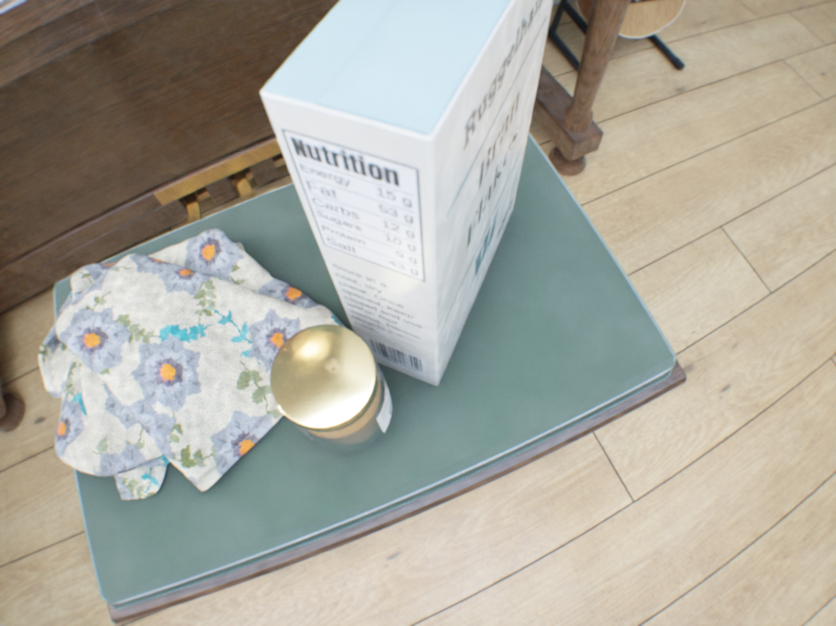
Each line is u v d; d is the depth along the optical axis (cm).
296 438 40.6
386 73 17.5
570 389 42.1
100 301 37.6
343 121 17.1
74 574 78.6
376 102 16.9
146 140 83.9
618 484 86.0
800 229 108.4
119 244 99.7
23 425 90.7
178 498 38.4
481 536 82.9
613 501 84.7
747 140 120.2
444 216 22.0
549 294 45.8
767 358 95.1
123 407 36.2
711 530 81.6
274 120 18.5
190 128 86.9
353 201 21.6
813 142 120.6
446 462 39.7
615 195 112.2
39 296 103.7
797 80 131.6
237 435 39.1
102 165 82.9
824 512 81.3
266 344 41.8
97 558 36.0
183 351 37.9
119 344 36.8
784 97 128.0
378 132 16.9
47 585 77.4
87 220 91.2
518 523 83.7
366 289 29.8
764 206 111.1
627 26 117.2
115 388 35.8
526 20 23.4
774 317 98.9
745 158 117.5
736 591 76.6
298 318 41.8
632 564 79.9
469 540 82.7
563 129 104.6
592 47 84.9
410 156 17.4
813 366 93.9
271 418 40.6
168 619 76.2
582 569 80.0
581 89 94.6
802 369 93.8
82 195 85.6
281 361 32.4
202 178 97.2
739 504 83.2
